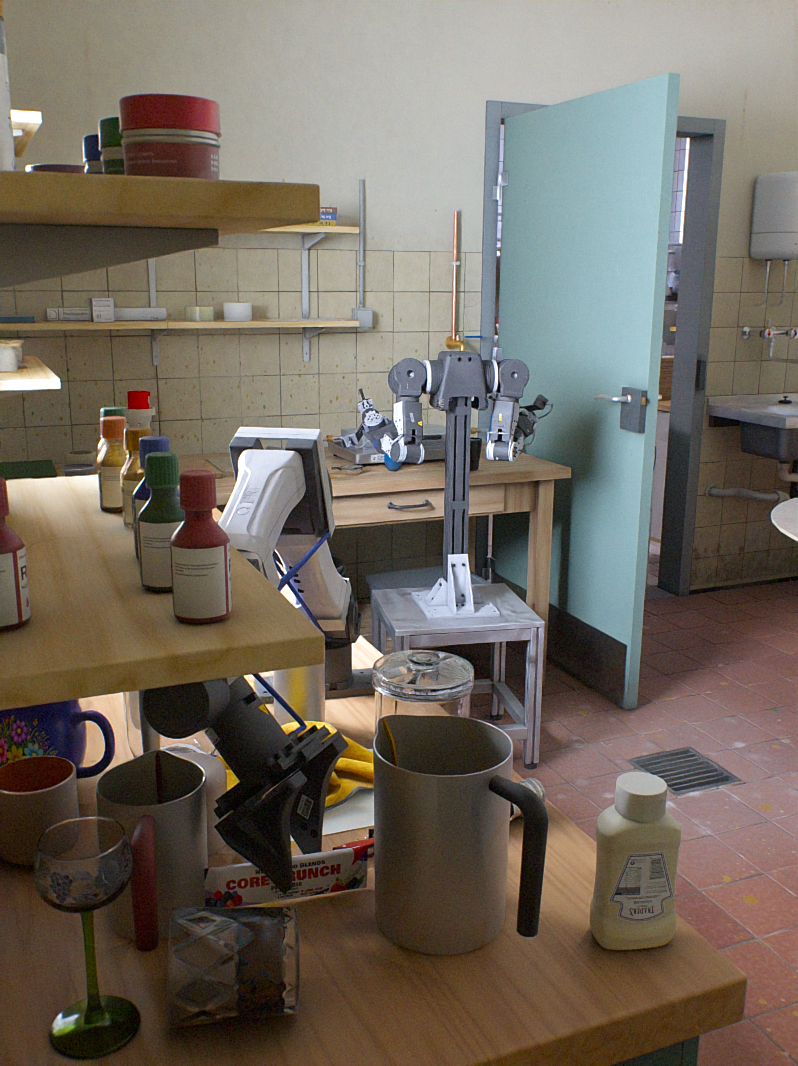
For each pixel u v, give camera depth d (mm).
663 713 3548
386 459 3431
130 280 3587
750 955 2280
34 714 1066
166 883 866
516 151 3899
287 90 3650
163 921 873
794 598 4844
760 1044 2015
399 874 855
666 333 7178
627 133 3262
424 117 3866
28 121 2014
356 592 4203
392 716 933
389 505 3346
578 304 3602
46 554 799
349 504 3296
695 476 4731
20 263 619
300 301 3839
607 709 3577
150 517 692
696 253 4525
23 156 3371
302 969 844
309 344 3889
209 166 585
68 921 904
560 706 3600
